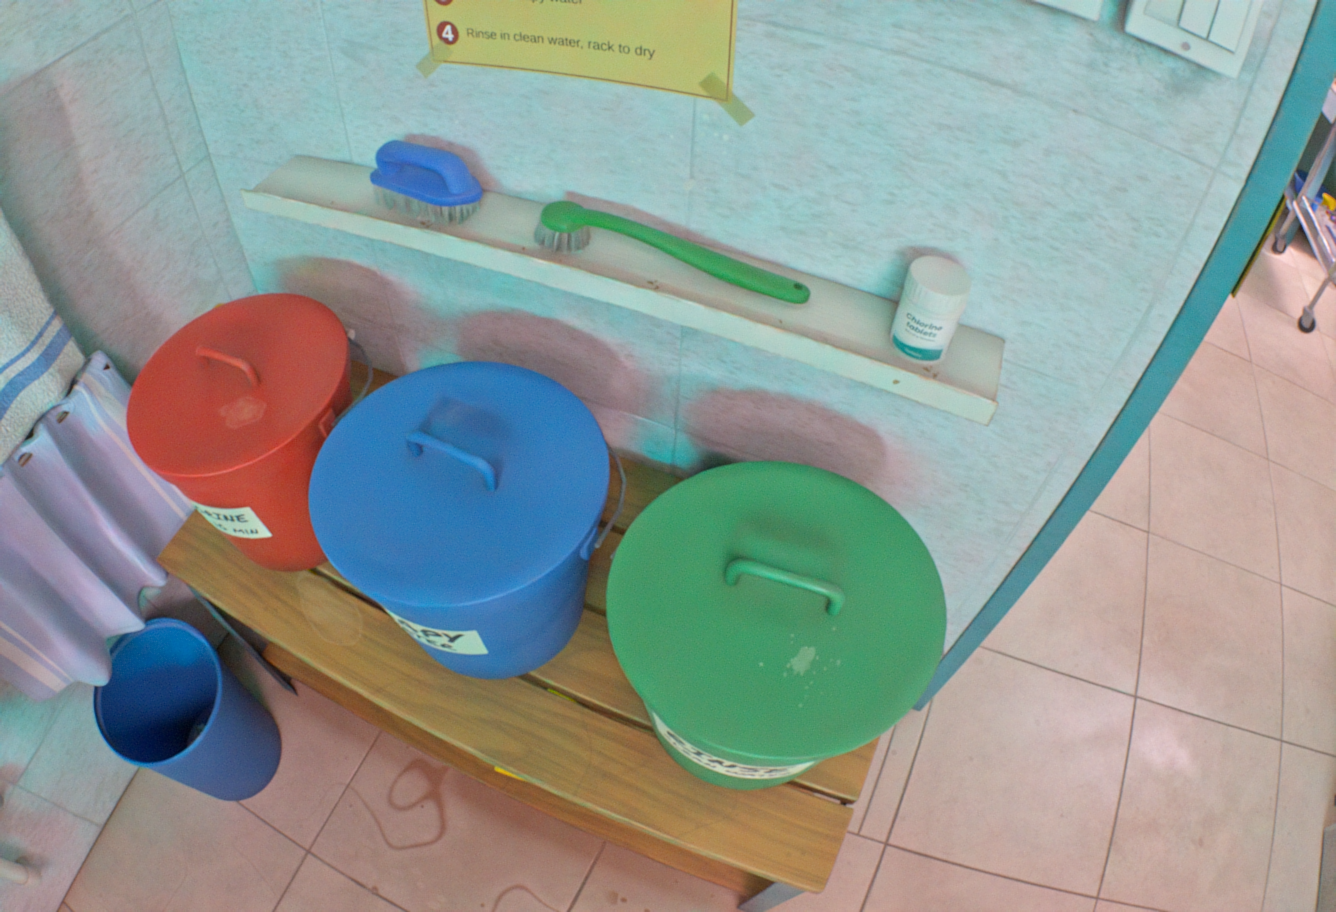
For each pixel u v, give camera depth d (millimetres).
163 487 901
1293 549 1422
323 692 1075
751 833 688
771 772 601
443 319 947
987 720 1206
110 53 653
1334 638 1266
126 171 760
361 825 1062
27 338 619
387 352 1057
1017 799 1112
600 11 555
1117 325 575
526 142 691
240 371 718
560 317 859
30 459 683
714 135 612
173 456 649
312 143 796
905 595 590
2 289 569
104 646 813
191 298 957
